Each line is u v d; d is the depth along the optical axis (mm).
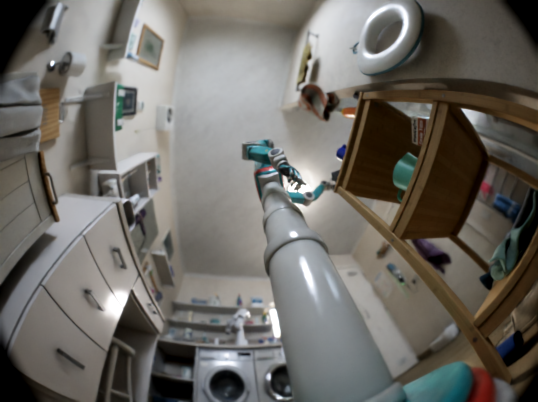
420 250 1737
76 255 281
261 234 2709
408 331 1669
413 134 389
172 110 1459
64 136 366
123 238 565
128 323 732
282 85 1754
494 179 798
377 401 95
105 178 716
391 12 234
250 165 2170
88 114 475
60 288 191
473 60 113
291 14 1096
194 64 1452
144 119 1121
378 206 2747
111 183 682
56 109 257
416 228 412
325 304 228
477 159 348
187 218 2350
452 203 411
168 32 927
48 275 160
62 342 131
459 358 325
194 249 2628
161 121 1355
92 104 461
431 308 1445
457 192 393
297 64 1326
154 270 1606
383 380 123
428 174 292
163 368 1323
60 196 397
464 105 178
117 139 828
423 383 109
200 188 2184
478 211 1054
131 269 617
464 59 133
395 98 365
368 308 2179
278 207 506
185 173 2049
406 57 254
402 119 568
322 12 765
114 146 607
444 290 217
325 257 330
